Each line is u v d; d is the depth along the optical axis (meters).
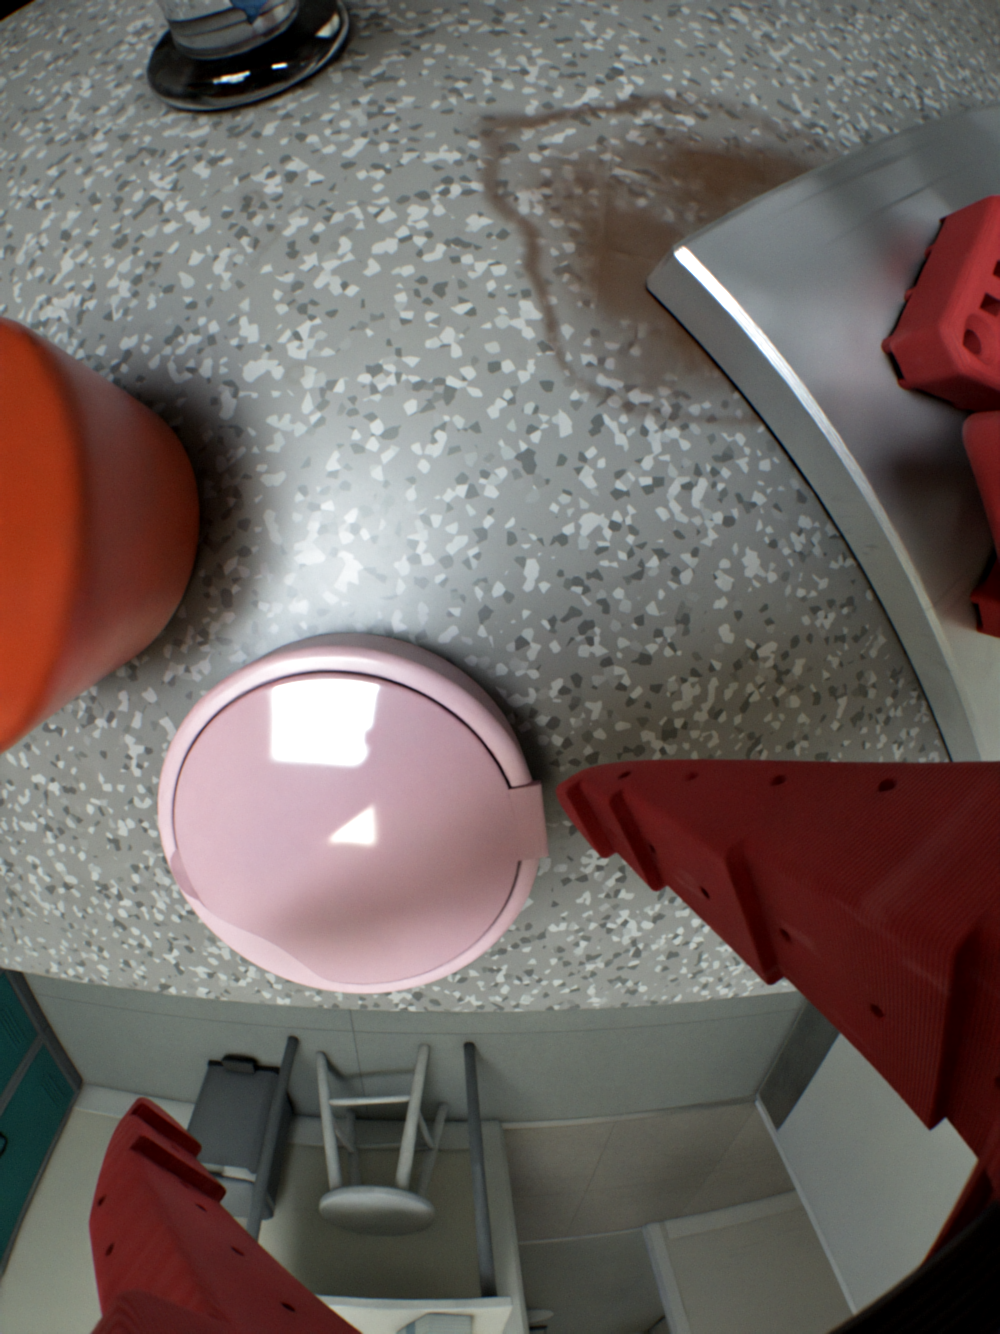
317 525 0.087
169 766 0.086
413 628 0.098
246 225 0.055
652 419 0.084
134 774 0.103
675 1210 2.281
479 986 0.140
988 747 0.104
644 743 0.114
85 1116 1.334
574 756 0.114
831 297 0.058
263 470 0.080
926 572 0.084
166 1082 1.447
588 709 0.110
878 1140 1.122
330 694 0.083
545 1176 1.894
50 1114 1.194
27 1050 1.150
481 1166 1.100
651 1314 3.721
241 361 0.069
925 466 0.074
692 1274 2.050
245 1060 1.414
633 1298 3.228
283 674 0.082
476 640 0.101
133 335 0.062
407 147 0.051
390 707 0.085
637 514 0.092
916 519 0.079
